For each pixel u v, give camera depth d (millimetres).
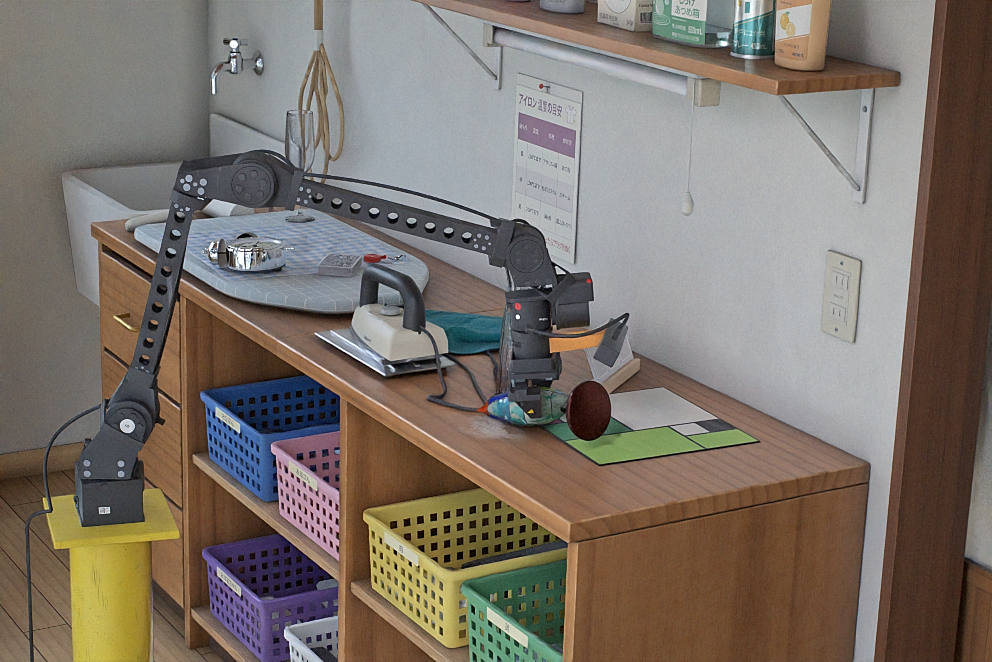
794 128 2851
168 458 3813
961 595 2883
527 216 3508
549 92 3405
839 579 2819
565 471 2719
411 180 3877
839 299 2798
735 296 3019
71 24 4490
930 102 2592
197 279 3613
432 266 3755
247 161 2729
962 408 2755
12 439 4679
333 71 4116
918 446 2730
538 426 2895
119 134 4617
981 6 2577
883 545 2791
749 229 2969
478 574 2939
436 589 2965
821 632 2828
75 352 4703
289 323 3361
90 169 4534
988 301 2726
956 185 2638
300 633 3535
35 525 4424
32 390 4672
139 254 3783
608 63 3012
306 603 3602
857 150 2730
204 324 3681
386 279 3138
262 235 3811
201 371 3704
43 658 3794
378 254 3698
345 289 3459
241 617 3660
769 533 2726
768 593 2754
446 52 3697
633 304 3261
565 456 2776
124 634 2897
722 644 2735
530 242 2779
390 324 3113
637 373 3154
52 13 4461
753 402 3012
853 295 2772
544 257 2786
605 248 3313
